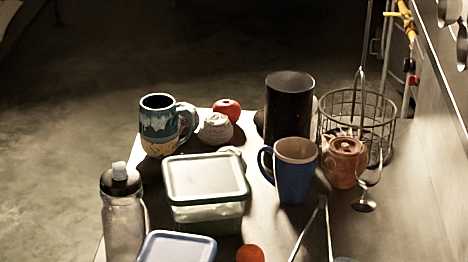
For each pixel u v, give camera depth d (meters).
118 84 3.553
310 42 4.018
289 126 1.482
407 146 1.656
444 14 1.273
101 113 3.305
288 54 3.879
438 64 1.299
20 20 3.609
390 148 1.637
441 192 1.444
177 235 1.236
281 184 1.434
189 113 1.531
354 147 1.486
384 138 1.674
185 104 1.681
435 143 1.518
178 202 1.293
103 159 2.979
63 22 4.213
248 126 1.723
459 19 1.534
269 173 1.554
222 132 1.620
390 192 1.500
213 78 3.623
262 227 1.396
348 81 3.616
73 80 3.583
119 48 3.914
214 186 1.339
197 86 3.547
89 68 3.700
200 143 1.654
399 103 3.428
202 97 3.451
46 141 3.092
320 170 1.567
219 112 1.690
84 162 2.958
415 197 1.486
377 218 1.425
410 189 1.510
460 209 1.296
